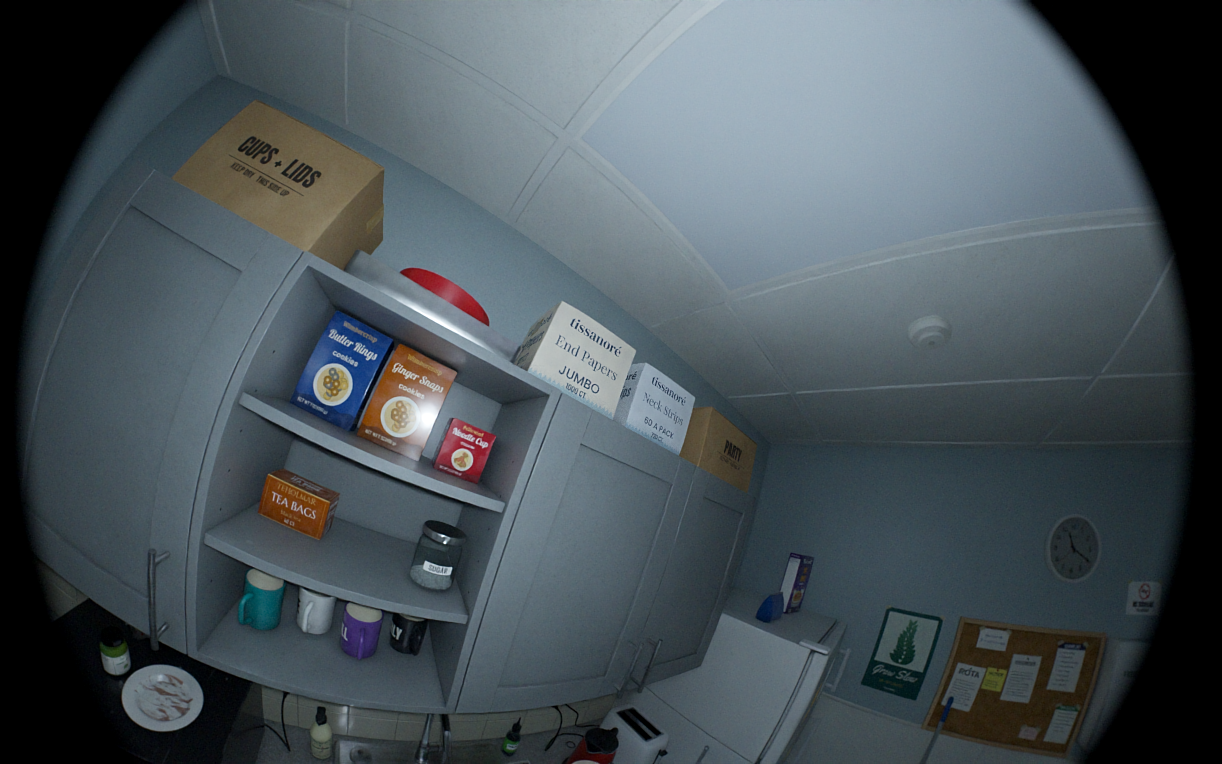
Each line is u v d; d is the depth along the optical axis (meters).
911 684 0.577
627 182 0.533
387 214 0.546
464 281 0.690
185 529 0.133
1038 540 0.379
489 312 0.736
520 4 0.188
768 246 0.561
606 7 0.191
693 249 0.661
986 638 0.411
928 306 0.448
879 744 0.506
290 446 0.417
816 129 0.281
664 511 0.657
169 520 0.117
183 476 0.141
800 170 0.365
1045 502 0.396
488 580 0.410
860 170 0.302
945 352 0.518
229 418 0.196
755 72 0.238
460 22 0.208
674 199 0.541
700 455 0.805
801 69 0.202
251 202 0.186
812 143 0.307
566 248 0.799
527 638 0.448
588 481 0.540
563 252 0.820
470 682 0.366
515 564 0.439
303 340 0.336
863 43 0.117
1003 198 0.149
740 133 0.350
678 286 0.812
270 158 0.183
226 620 0.181
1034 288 0.200
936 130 0.157
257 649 0.191
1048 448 0.431
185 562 0.124
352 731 0.383
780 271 0.612
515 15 0.207
